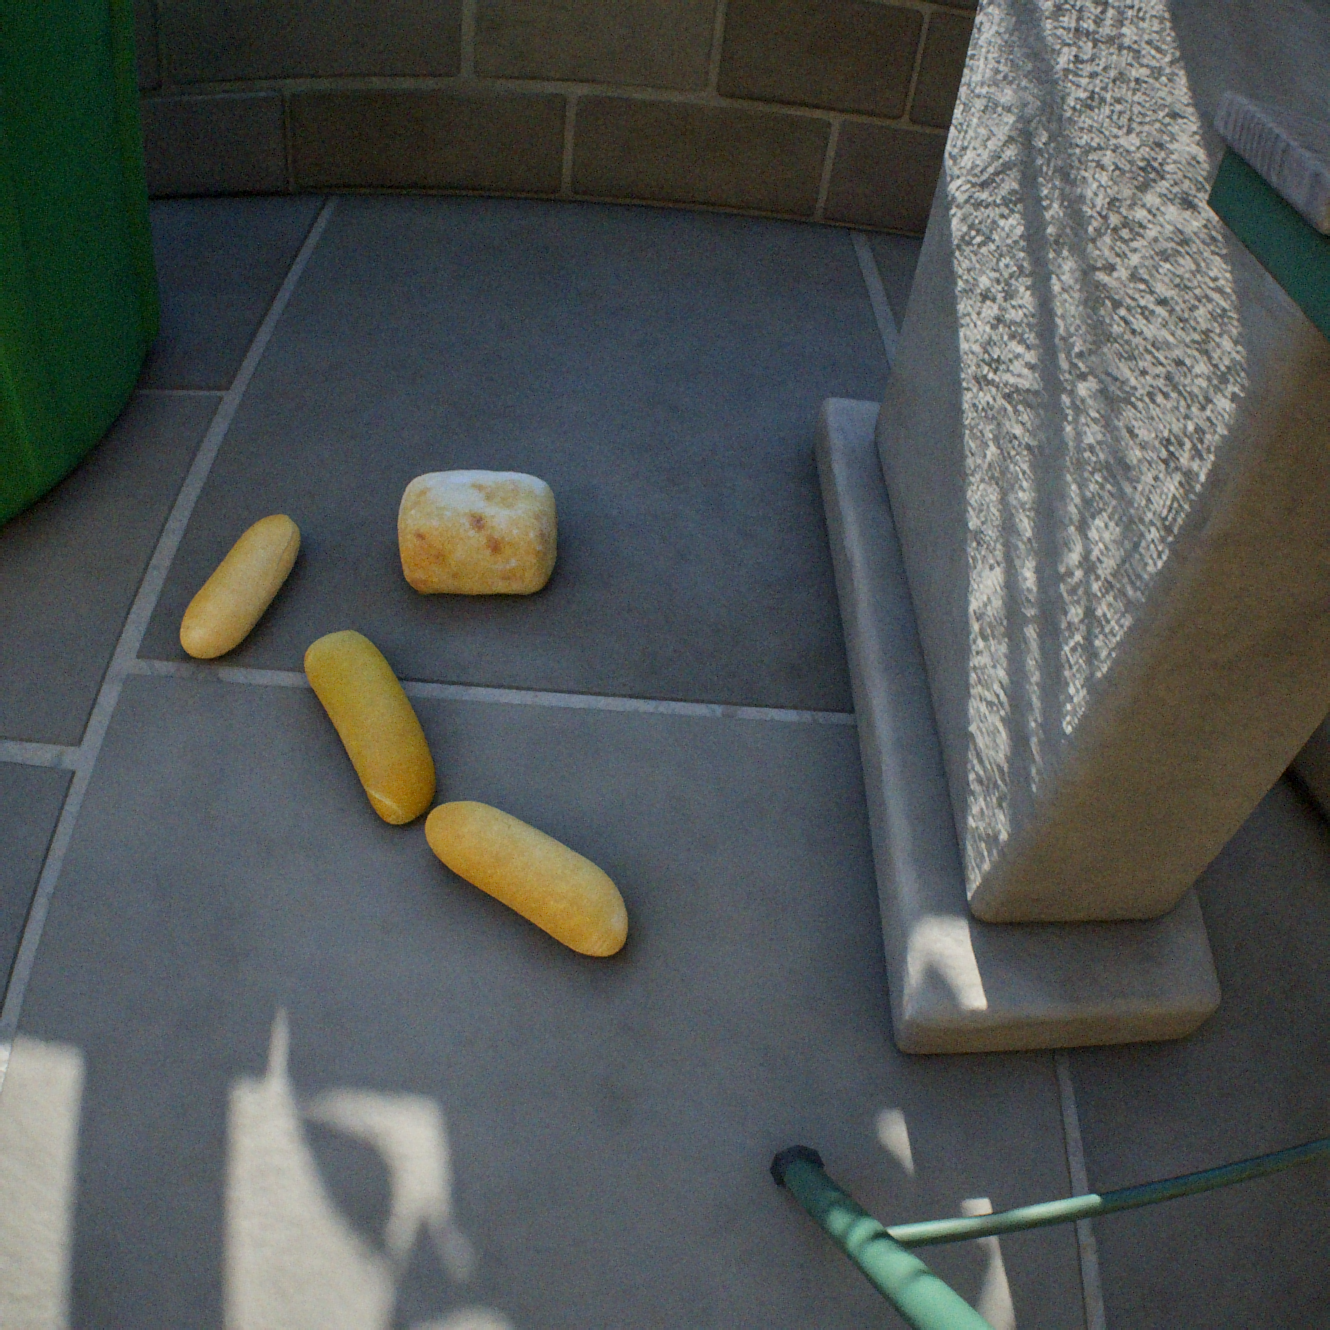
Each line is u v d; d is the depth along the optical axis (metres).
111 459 0.795
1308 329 0.281
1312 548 0.343
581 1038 0.537
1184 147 0.339
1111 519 0.408
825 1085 0.530
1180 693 0.401
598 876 0.565
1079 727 0.430
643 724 0.674
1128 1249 0.471
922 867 0.562
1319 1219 0.476
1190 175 0.337
